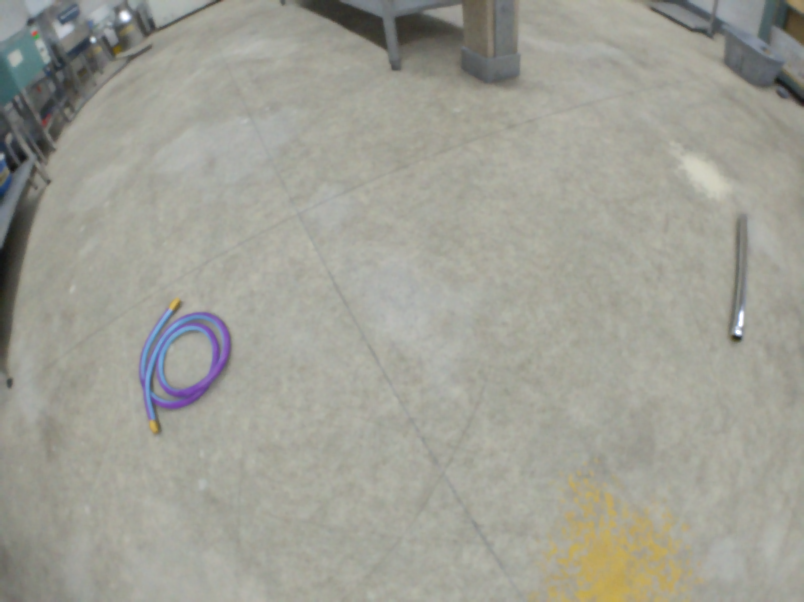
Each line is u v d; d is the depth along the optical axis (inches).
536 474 23.99
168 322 33.67
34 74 53.67
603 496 22.29
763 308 27.05
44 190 56.18
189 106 57.85
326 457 26.24
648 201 35.23
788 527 15.69
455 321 30.71
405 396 28.06
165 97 63.57
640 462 22.99
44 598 17.47
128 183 47.98
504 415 26.49
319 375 29.56
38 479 25.22
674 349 26.93
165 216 41.91
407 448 26.08
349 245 35.70
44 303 38.10
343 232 36.59
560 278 31.64
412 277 33.20
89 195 49.21
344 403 28.23
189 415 28.64
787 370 23.28
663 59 55.16
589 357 27.80
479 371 28.41
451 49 56.15
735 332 25.31
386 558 22.11
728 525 18.27
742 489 19.43
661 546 19.20
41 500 23.94
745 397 23.34
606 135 41.29
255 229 38.29
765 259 29.80
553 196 36.47
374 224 36.68
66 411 29.45
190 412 28.77
